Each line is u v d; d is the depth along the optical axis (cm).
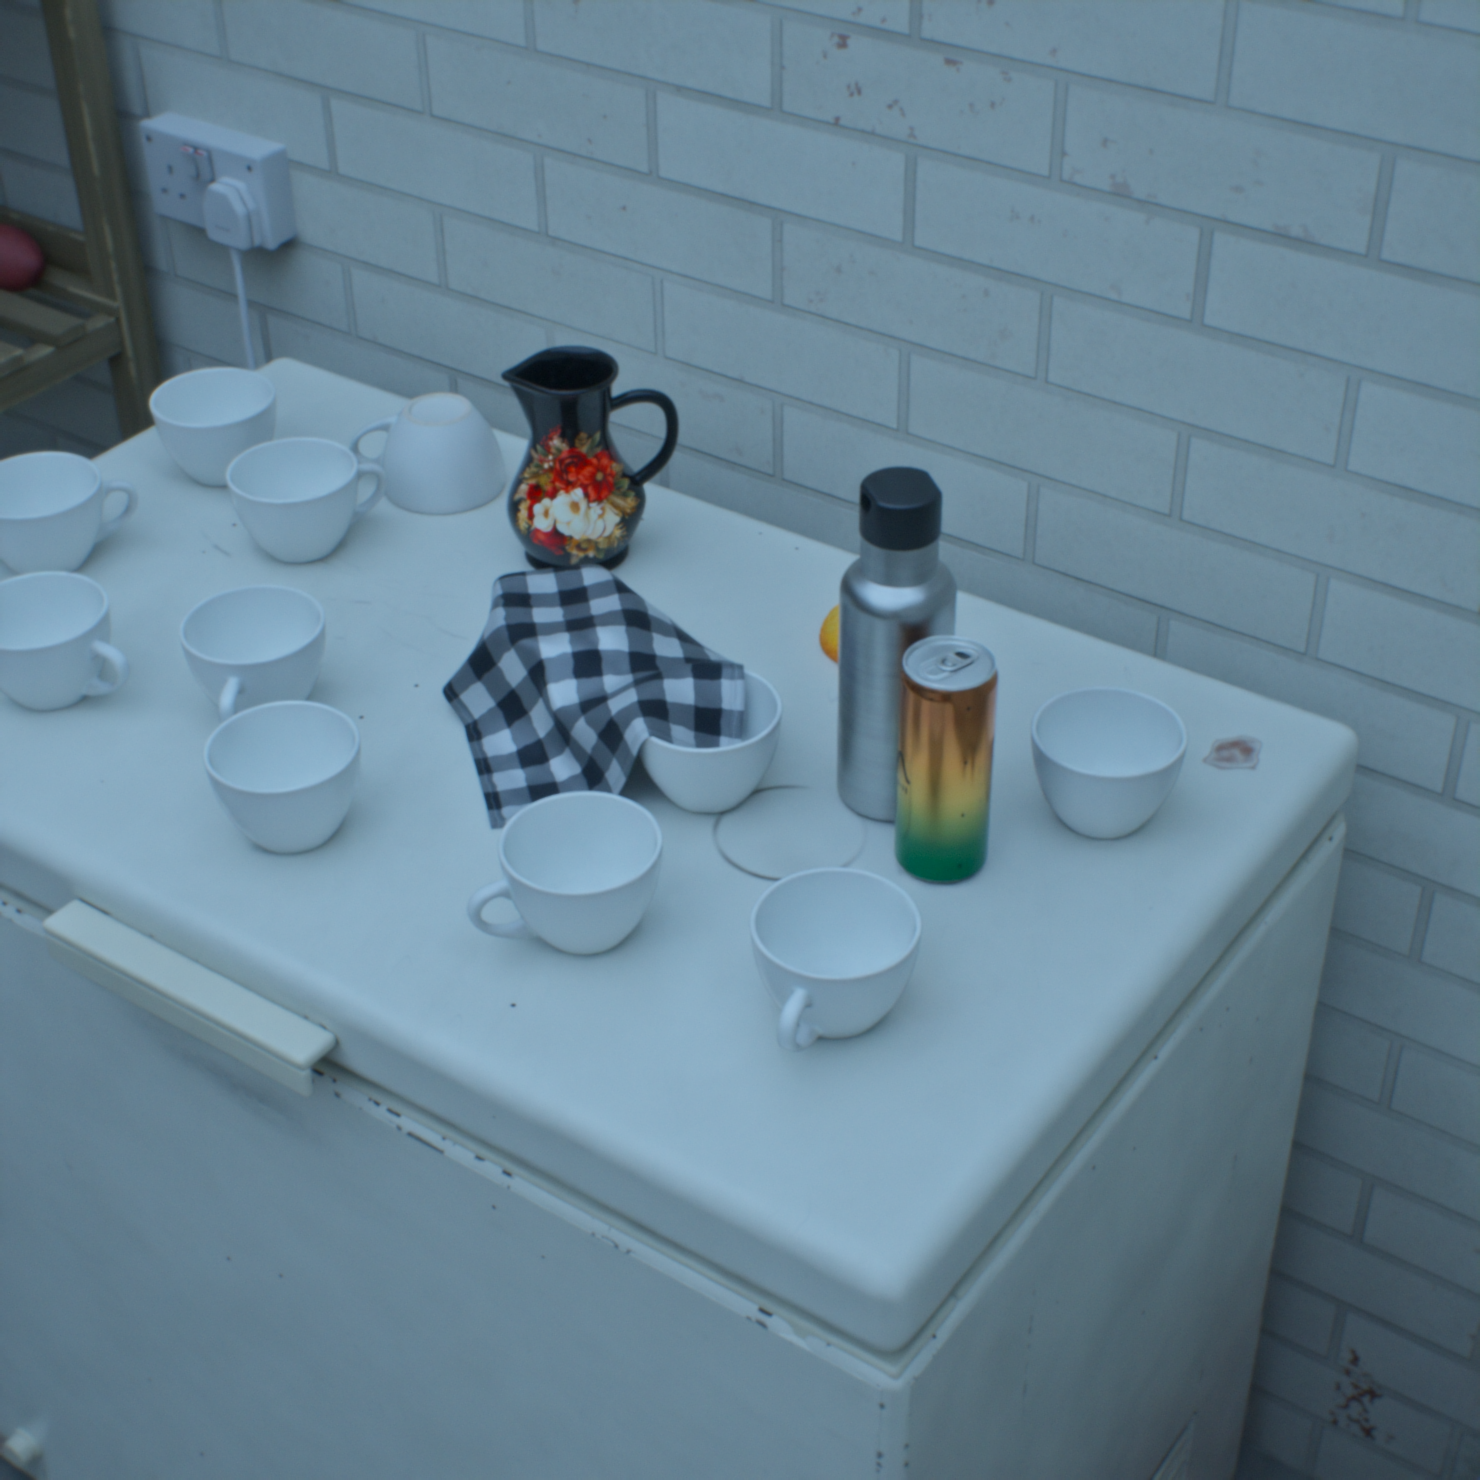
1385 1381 197.9
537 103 182.2
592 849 141.6
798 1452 131.2
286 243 207.3
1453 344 147.9
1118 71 152.0
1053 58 154.3
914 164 164.7
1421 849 168.6
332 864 145.4
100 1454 193.6
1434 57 139.5
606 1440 143.2
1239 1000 152.0
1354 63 142.6
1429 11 138.4
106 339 217.2
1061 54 153.8
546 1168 131.1
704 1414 135.0
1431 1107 180.0
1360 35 141.5
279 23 194.3
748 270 178.2
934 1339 125.3
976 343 169.3
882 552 137.6
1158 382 162.0
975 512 177.1
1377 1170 186.5
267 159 199.9
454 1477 157.8
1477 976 171.3
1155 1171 149.1
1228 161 150.7
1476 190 142.1
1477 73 138.5
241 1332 166.0
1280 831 147.9
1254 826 147.2
